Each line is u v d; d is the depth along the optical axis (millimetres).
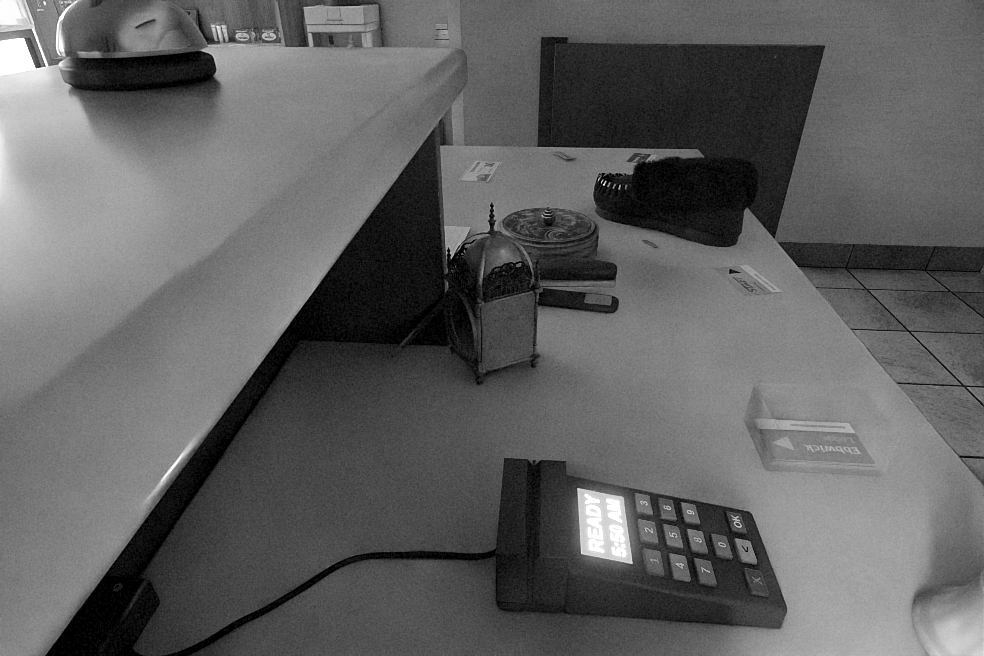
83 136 238
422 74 379
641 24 2165
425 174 567
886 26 2107
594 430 547
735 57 2136
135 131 245
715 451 522
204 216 158
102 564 97
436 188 574
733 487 485
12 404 89
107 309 114
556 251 800
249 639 376
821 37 2141
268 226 158
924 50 2137
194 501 475
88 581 93
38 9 4463
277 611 393
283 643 374
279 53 485
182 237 145
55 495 86
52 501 85
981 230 2462
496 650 369
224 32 3364
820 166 2378
